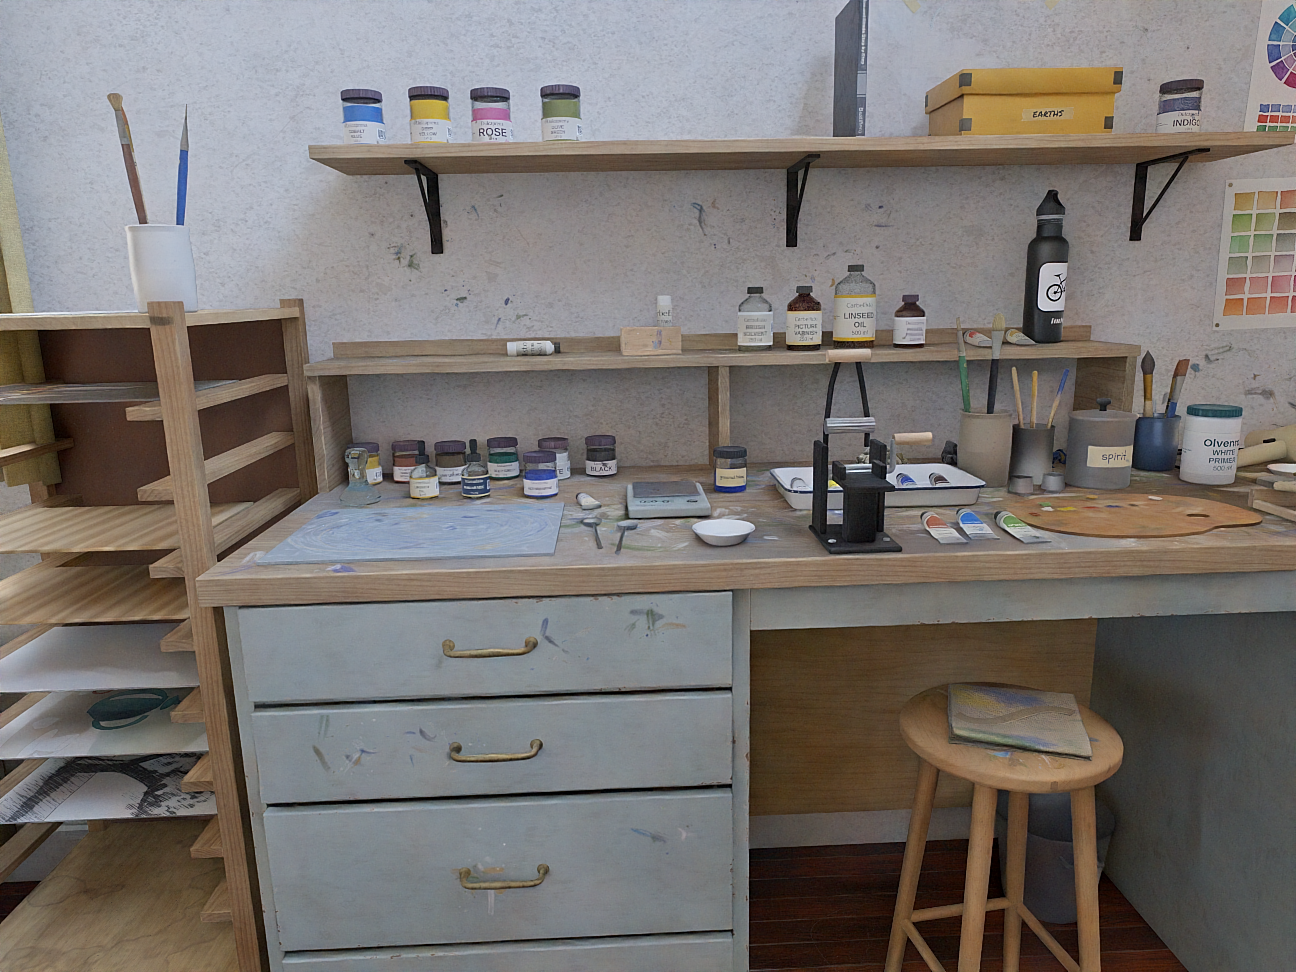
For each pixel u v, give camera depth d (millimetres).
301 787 1254
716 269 1832
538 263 1814
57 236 1762
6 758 1483
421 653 1220
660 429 1898
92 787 1611
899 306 1865
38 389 1552
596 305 1837
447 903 1304
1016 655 1992
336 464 1734
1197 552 1236
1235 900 1559
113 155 1735
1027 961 1731
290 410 1823
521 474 1821
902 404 1909
